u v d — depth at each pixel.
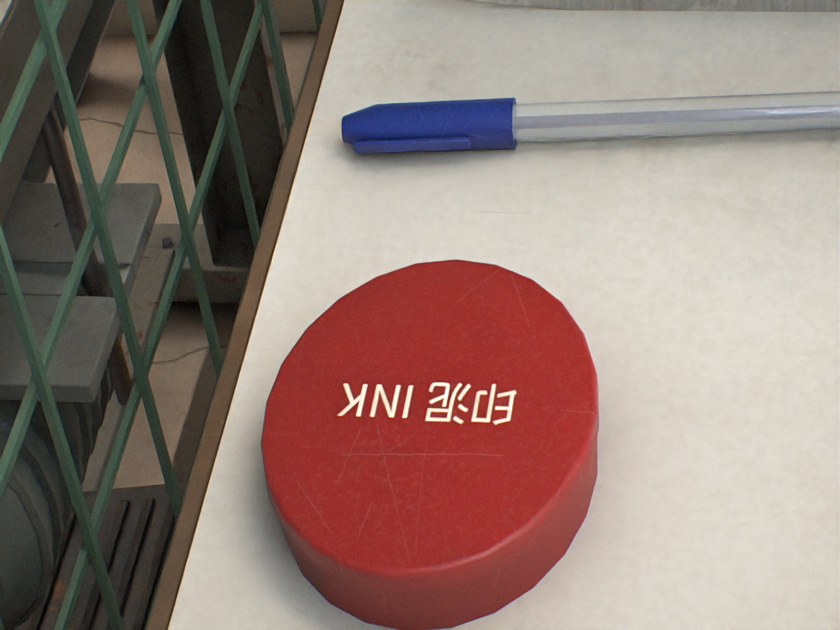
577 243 0.503
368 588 0.430
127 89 1.944
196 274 0.725
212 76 1.621
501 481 0.433
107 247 0.640
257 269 0.518
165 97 1.925
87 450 0.869
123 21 1.991
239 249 1.694
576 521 0.442
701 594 0.427
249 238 1.700
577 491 0.438
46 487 0.822
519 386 0.449
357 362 0.463
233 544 0.459
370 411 0.452
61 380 0.770
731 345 0.471
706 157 0.515
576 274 0.496
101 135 1.905
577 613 0.429
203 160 1.656
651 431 0.458
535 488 0.430
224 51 1.604
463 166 0.529
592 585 0.433
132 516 1.423
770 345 0.469
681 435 0.456
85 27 1.308
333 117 0.552
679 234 0.498
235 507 0.466
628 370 0.472
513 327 0.462
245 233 1.706
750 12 0.549
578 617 0.428
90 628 1.365
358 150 0.532
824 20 0.542
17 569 0.817
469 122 0.525
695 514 0.441
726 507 0.441
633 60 0.545
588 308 0.487
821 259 0.484
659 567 0.433
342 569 0.428
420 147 0.528
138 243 0.815
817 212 0.495
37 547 0.819
